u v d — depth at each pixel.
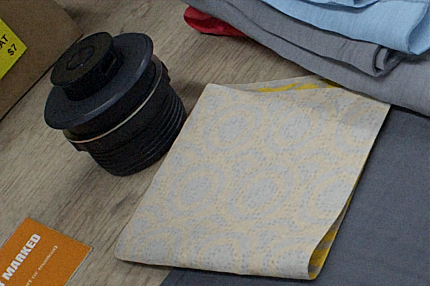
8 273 0.382
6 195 0.439
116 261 0.356
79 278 0.358
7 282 0.377
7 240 0.405
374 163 0.333
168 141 0.398
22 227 0.406
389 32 0.328
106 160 0.392
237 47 0.446
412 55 0.341
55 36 0.531
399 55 0.340
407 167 0.324
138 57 0.380
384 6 0.337
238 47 0.446
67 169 0.429
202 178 0.365
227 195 0.348
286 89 0.391
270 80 0.409
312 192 0.328
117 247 0.349
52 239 0.387
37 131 0.477
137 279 0.341
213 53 0.453
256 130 0.374
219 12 0.416
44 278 0.367
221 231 0.328
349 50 0.346
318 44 0.363
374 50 0.337
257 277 0.312
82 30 0.557
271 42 0.391
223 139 0.380
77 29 0.544
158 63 0.399
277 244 0.307
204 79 0.436
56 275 0.364
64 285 0.357
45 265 0.374
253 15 0.395
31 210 0.416
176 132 0.403
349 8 0.349
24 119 0.497
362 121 0.348
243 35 0.447
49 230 0.393
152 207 0.359
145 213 0.358
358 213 0.316
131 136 0.383
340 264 0.301
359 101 0.359
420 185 0.314
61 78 0.370
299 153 0.349
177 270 0.333
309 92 0.378
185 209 0.353
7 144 0.483
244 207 0.337
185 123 0.393
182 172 0.371
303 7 0.367
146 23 0.519
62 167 0.433
